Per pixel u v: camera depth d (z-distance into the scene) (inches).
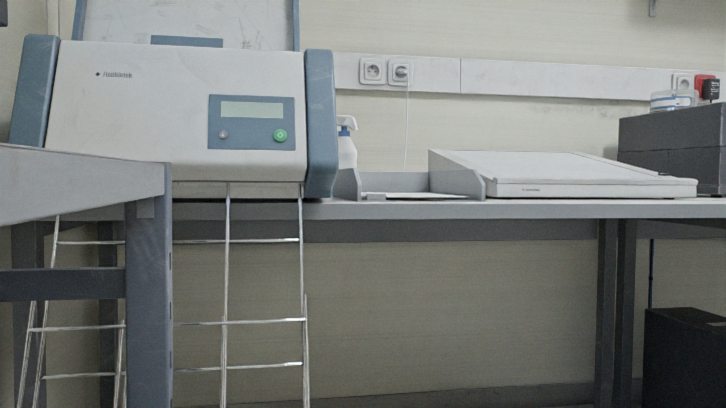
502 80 71.45
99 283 21.37
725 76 77.40
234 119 35.59
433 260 71.77
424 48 70.22
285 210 38.21
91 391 61.47
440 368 72.64
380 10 68.98
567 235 70.52
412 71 68.88
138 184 16.54
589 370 76.62
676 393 65.53
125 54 36.01
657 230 72.84
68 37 53.88
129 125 34.32
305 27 67.41
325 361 69.80
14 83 41.92
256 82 36.93
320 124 36.45
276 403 68.53
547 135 73.84
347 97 68.74
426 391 72.44
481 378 73.76
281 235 63.95
